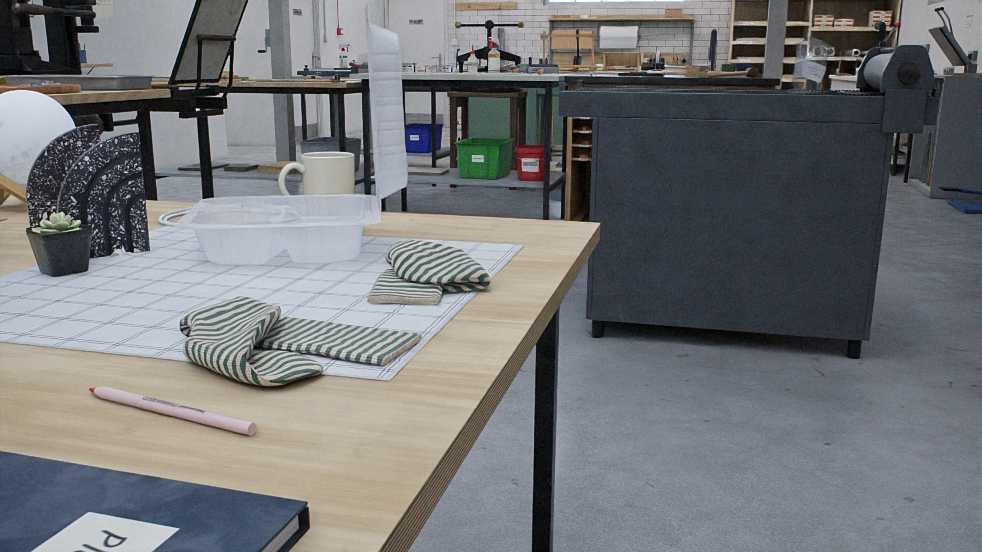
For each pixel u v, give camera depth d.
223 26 3.405
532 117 6.441
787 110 2.741
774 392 2.586
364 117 4.903
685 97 2.809
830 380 2.685
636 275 2.987
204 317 0.718
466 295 0.869
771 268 2.868
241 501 0.430
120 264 0.992
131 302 0.837
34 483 0.446
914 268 4.166
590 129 4.702
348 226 1.230
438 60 12.625
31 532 0.400
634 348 2.978
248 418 0.570
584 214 5.010
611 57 6.565
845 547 1.756
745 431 2.311
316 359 0.681
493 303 0.844
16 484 0.445
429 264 0.879
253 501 0.430
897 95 2.636
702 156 2.836
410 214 1.329
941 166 6.310
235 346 0.637
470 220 1.282
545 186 4.742
